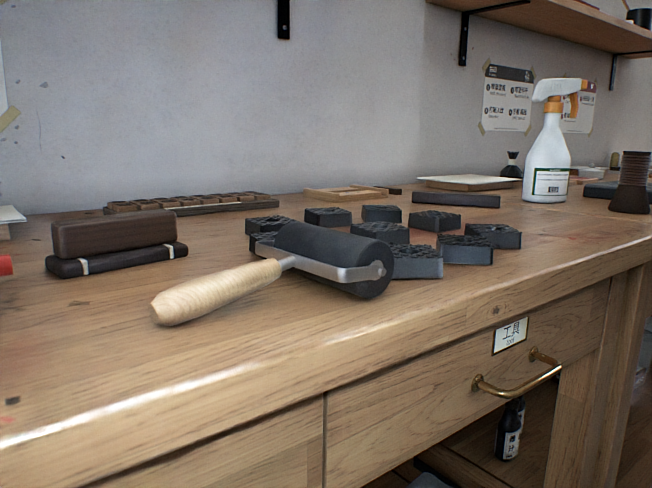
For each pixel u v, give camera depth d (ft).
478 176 3.882
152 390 0.769
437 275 1.371
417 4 3.619
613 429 2.672
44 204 2.345
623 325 2.565
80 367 0.837
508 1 3.576
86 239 1.376
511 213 2.534
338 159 3.428
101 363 0.853
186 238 1.842
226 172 2.915
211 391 0.821
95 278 1.336
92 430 0.706
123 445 0.741
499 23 4.269
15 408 0.709
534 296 1.467
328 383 0.991
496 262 1.566
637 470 3.633
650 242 2.023
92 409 0.713
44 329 0.992
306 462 1.212
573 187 3.850
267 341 0.956
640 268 2.464
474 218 2.367
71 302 1.149
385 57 3.521
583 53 5.284
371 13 3.367
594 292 2.130
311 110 3.210
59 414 0.697
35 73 2.219
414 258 1.358
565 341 2.036
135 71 2.489
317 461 1.236
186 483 1.005
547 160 2.865
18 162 2.244
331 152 3.378
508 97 4.553
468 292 1.267
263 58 2.924
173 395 0.778
